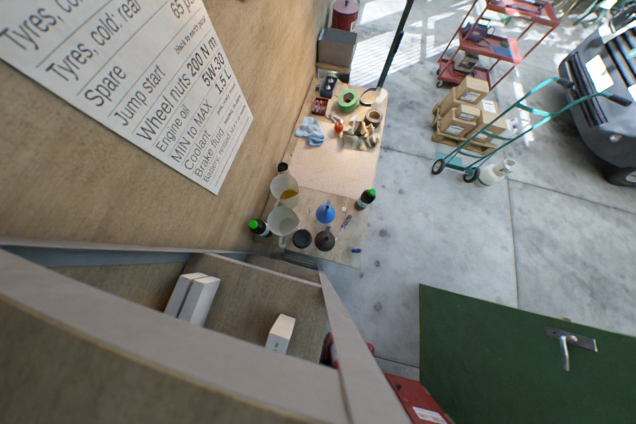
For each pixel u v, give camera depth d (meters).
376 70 2.420
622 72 1.482
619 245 1.688
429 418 0.820
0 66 0.122
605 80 1.563
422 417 0.818
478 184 1.851
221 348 0.096
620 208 1.824
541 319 0.668
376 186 1.855
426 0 3.076
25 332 0.074
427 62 2.502
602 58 1.614
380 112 0.957
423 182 1.879
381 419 0.073
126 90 0.211
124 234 0.254
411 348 1.403
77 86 0.168
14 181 0.145
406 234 1.699
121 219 0.245
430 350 1.269
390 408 0.081
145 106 0.237
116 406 0.067
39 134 0.153
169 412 0.068
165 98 0.261
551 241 1.695
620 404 0.427
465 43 1.891
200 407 0.068
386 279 1.569
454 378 1.022
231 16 0.344
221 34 0.333
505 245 1.677
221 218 0.499
